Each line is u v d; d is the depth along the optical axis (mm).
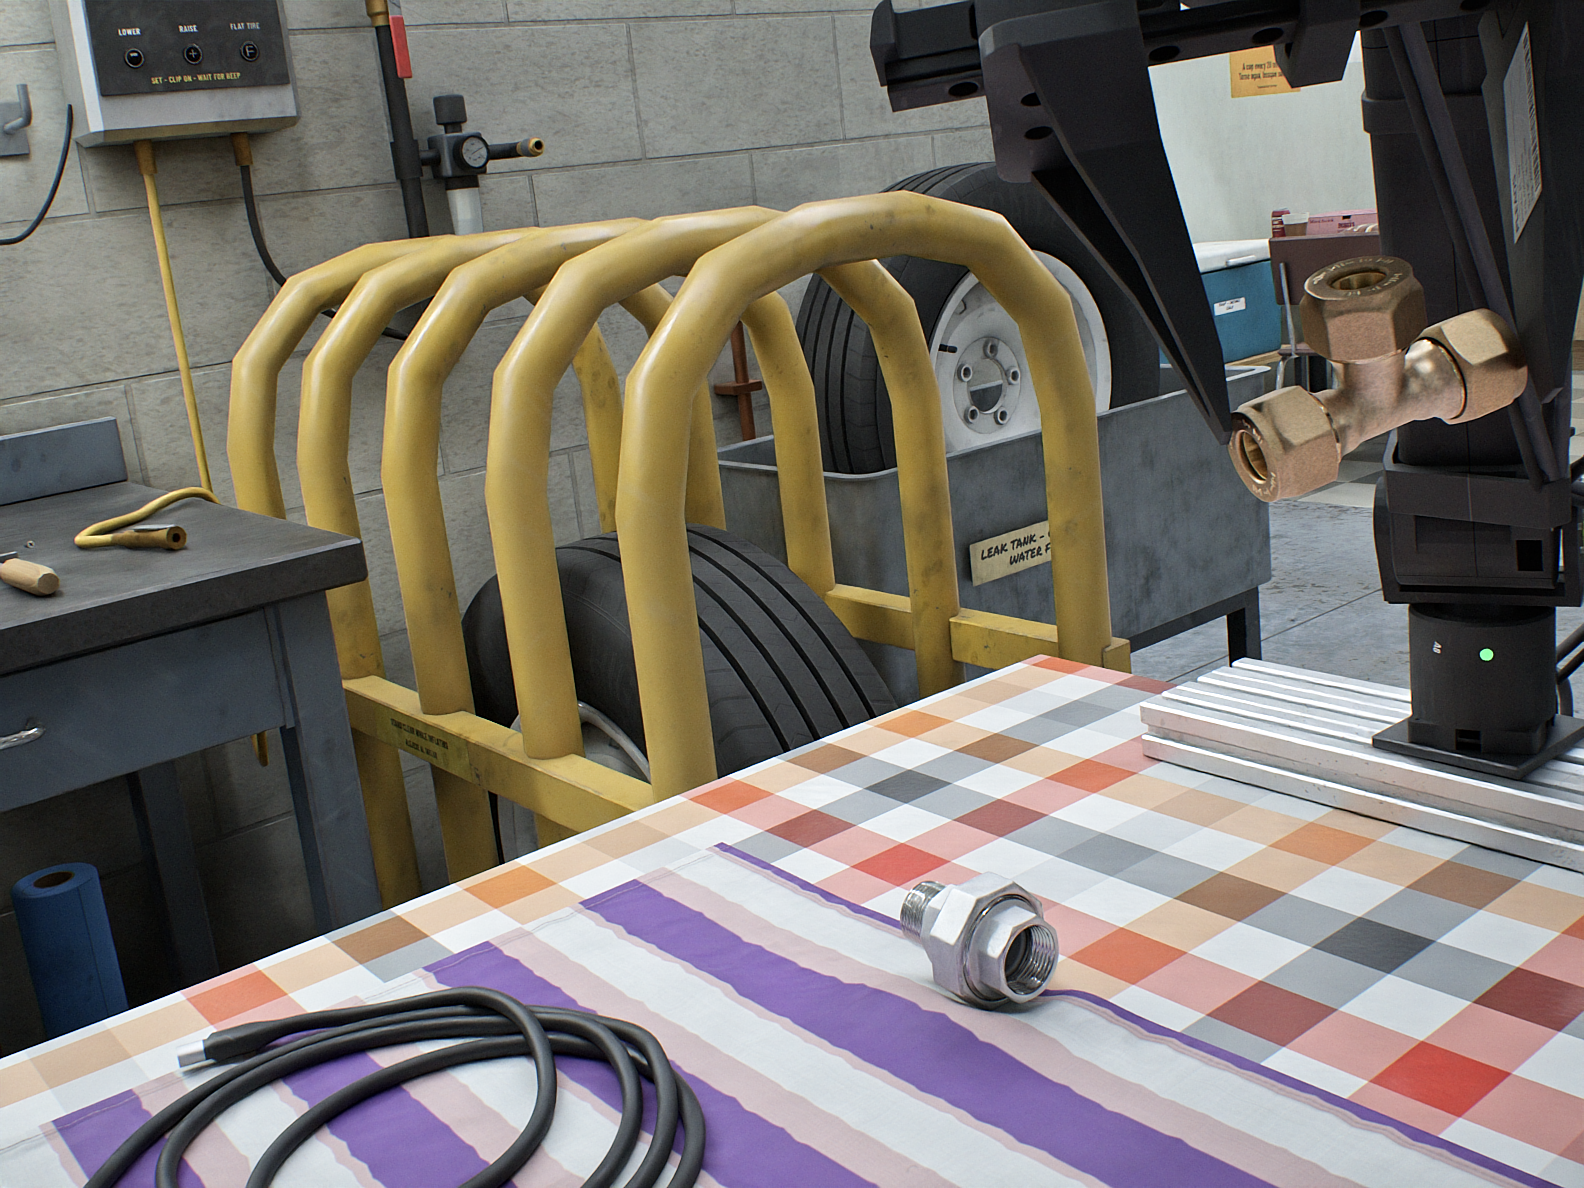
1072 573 1593
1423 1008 570
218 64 1899
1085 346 2551
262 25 1927
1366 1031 560
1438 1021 561
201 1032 655
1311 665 3510
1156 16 313
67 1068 636
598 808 1383
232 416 1934
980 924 586
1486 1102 511
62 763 1308
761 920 693
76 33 1806
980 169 2330
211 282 2025
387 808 1855
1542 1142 486
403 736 1689
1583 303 6586
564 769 1445
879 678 1653
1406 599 708
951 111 2796
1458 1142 493
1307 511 4890
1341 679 823
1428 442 647
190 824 2083
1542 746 695
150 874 1988
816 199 2626
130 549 1494
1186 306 295
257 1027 630
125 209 1950
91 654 1313
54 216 1899
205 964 2012
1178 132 5528
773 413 1916
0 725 1274
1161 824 747
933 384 1727
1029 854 730
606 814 1374
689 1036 606
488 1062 605
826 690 1613
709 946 675
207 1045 623
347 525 1786
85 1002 1812
